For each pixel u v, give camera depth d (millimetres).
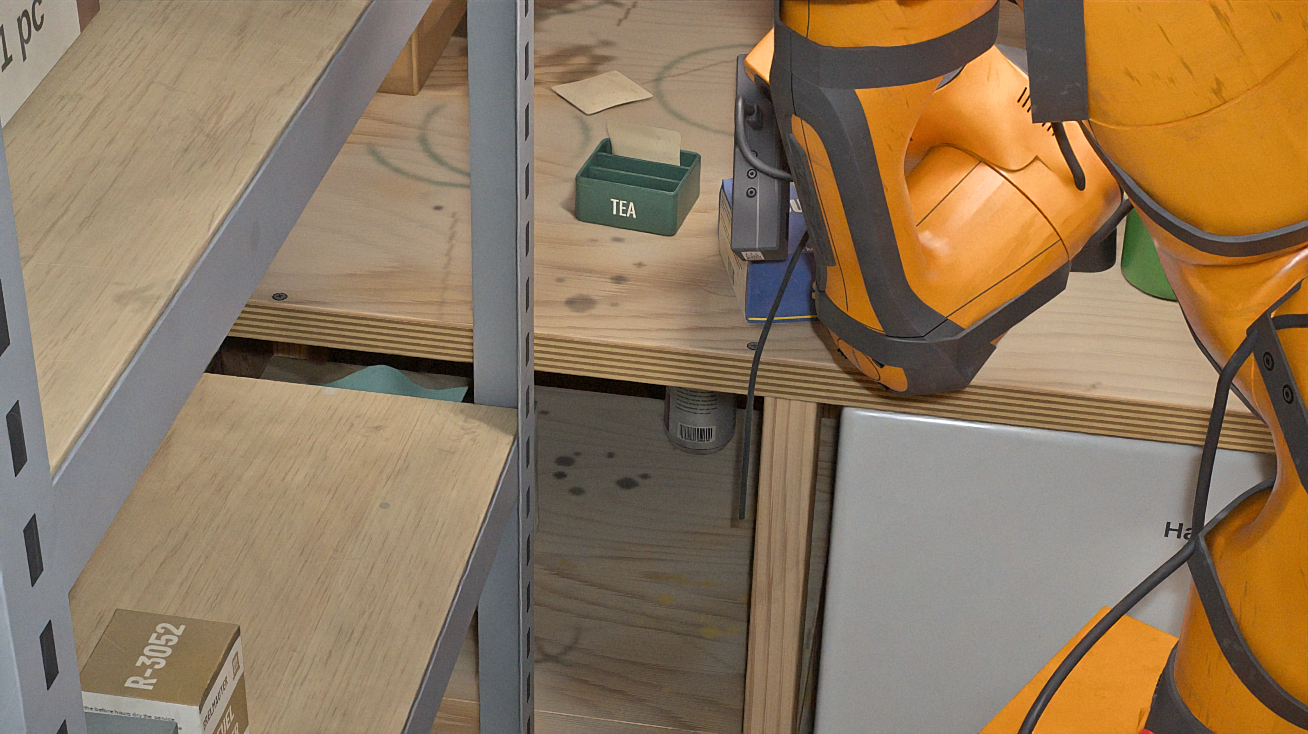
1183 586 1573
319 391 1427
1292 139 846
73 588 1256
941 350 1171
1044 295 1206
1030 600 1601
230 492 1335
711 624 1903
